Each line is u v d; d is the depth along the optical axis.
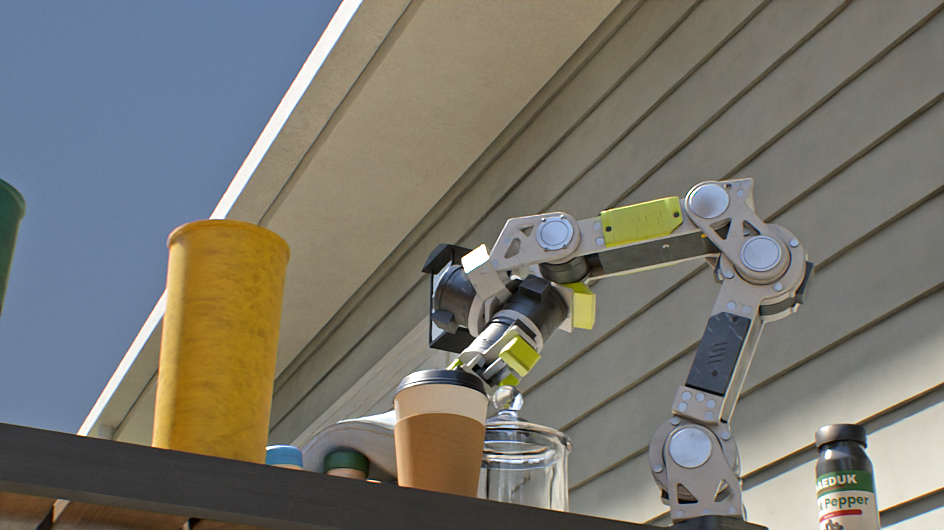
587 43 3.260
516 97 3.504
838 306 2.196
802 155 2.369
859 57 2.267
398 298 4.147
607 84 3.115
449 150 3.744
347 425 1.119
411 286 4.060
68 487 0.706
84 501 0.725
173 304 0.836
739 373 1.219
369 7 3.251
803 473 2.202
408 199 3.995
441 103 3.534
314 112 3.668
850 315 2.161
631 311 2.808
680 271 2.662
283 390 5.177
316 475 0.772
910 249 2.066
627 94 3.026
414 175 3.869
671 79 2.843
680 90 2.817
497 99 3.514
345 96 3.603
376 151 3.753
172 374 0.813
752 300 1.217
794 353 2.274
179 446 0.790
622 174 2.968
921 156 2.083
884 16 2.232
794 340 2.284
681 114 2.784
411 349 3.927
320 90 3.572
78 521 0.798
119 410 5.770
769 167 2.459
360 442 1.118
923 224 2.054
